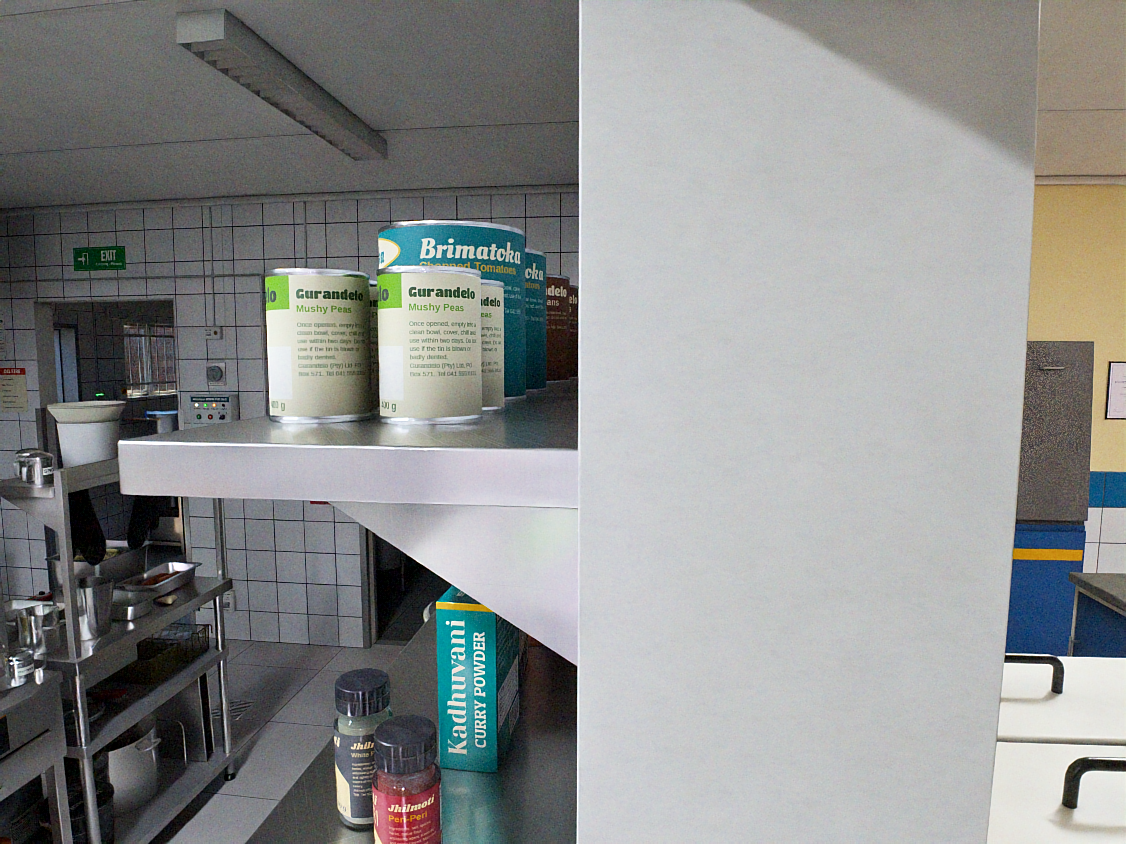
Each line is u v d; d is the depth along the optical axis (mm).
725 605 254
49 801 2079
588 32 240
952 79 227
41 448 4598
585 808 269
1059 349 3729
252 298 4311
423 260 687
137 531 2853
